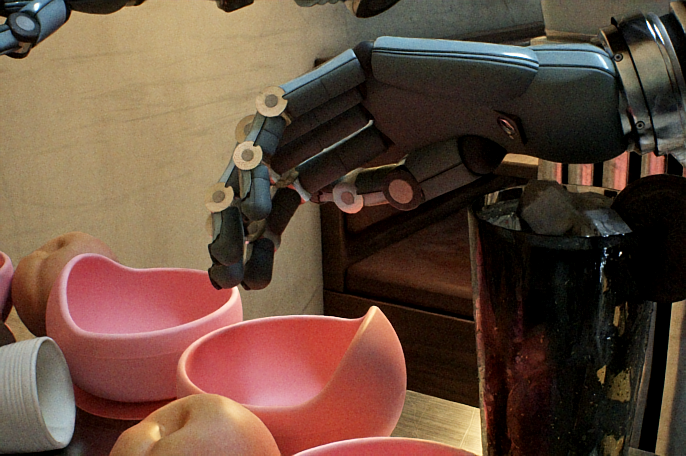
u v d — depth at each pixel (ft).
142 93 5.032
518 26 8.821
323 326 1.816
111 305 2.075
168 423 1.339
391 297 6.551
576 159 1.365
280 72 6.036
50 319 1.803
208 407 1.307
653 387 2.291
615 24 1.372
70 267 1.860
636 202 1.291
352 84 1.355
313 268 6.710
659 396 2.278
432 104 1.383
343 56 1.348
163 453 1.248
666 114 1.246
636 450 1.677
